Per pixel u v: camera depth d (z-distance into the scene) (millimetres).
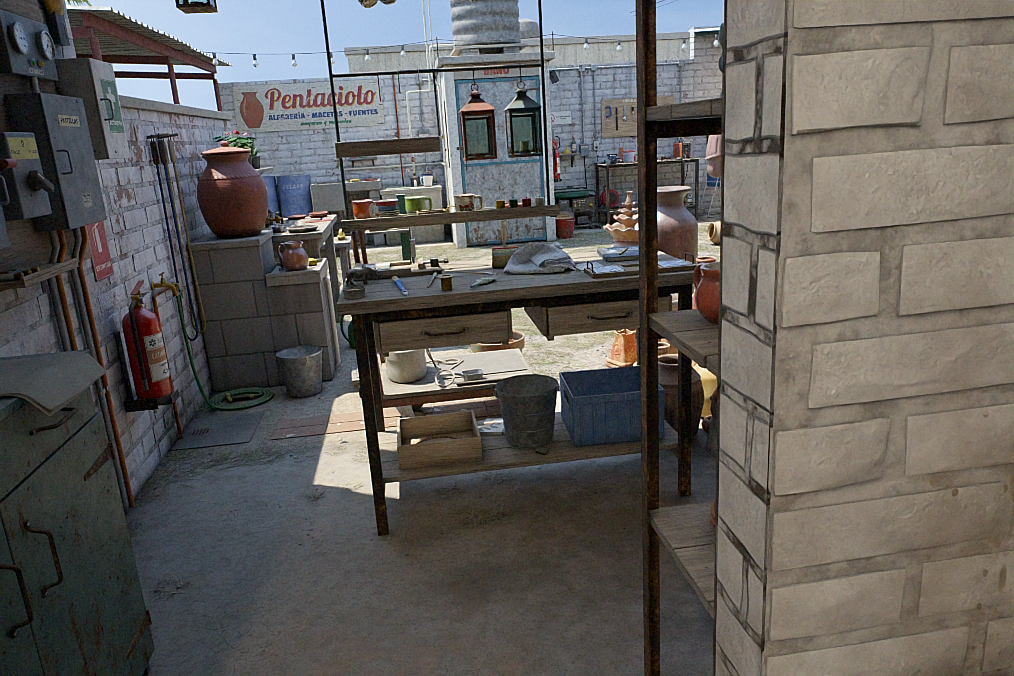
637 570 2302
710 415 3316
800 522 805
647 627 1512
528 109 2972
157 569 2473
